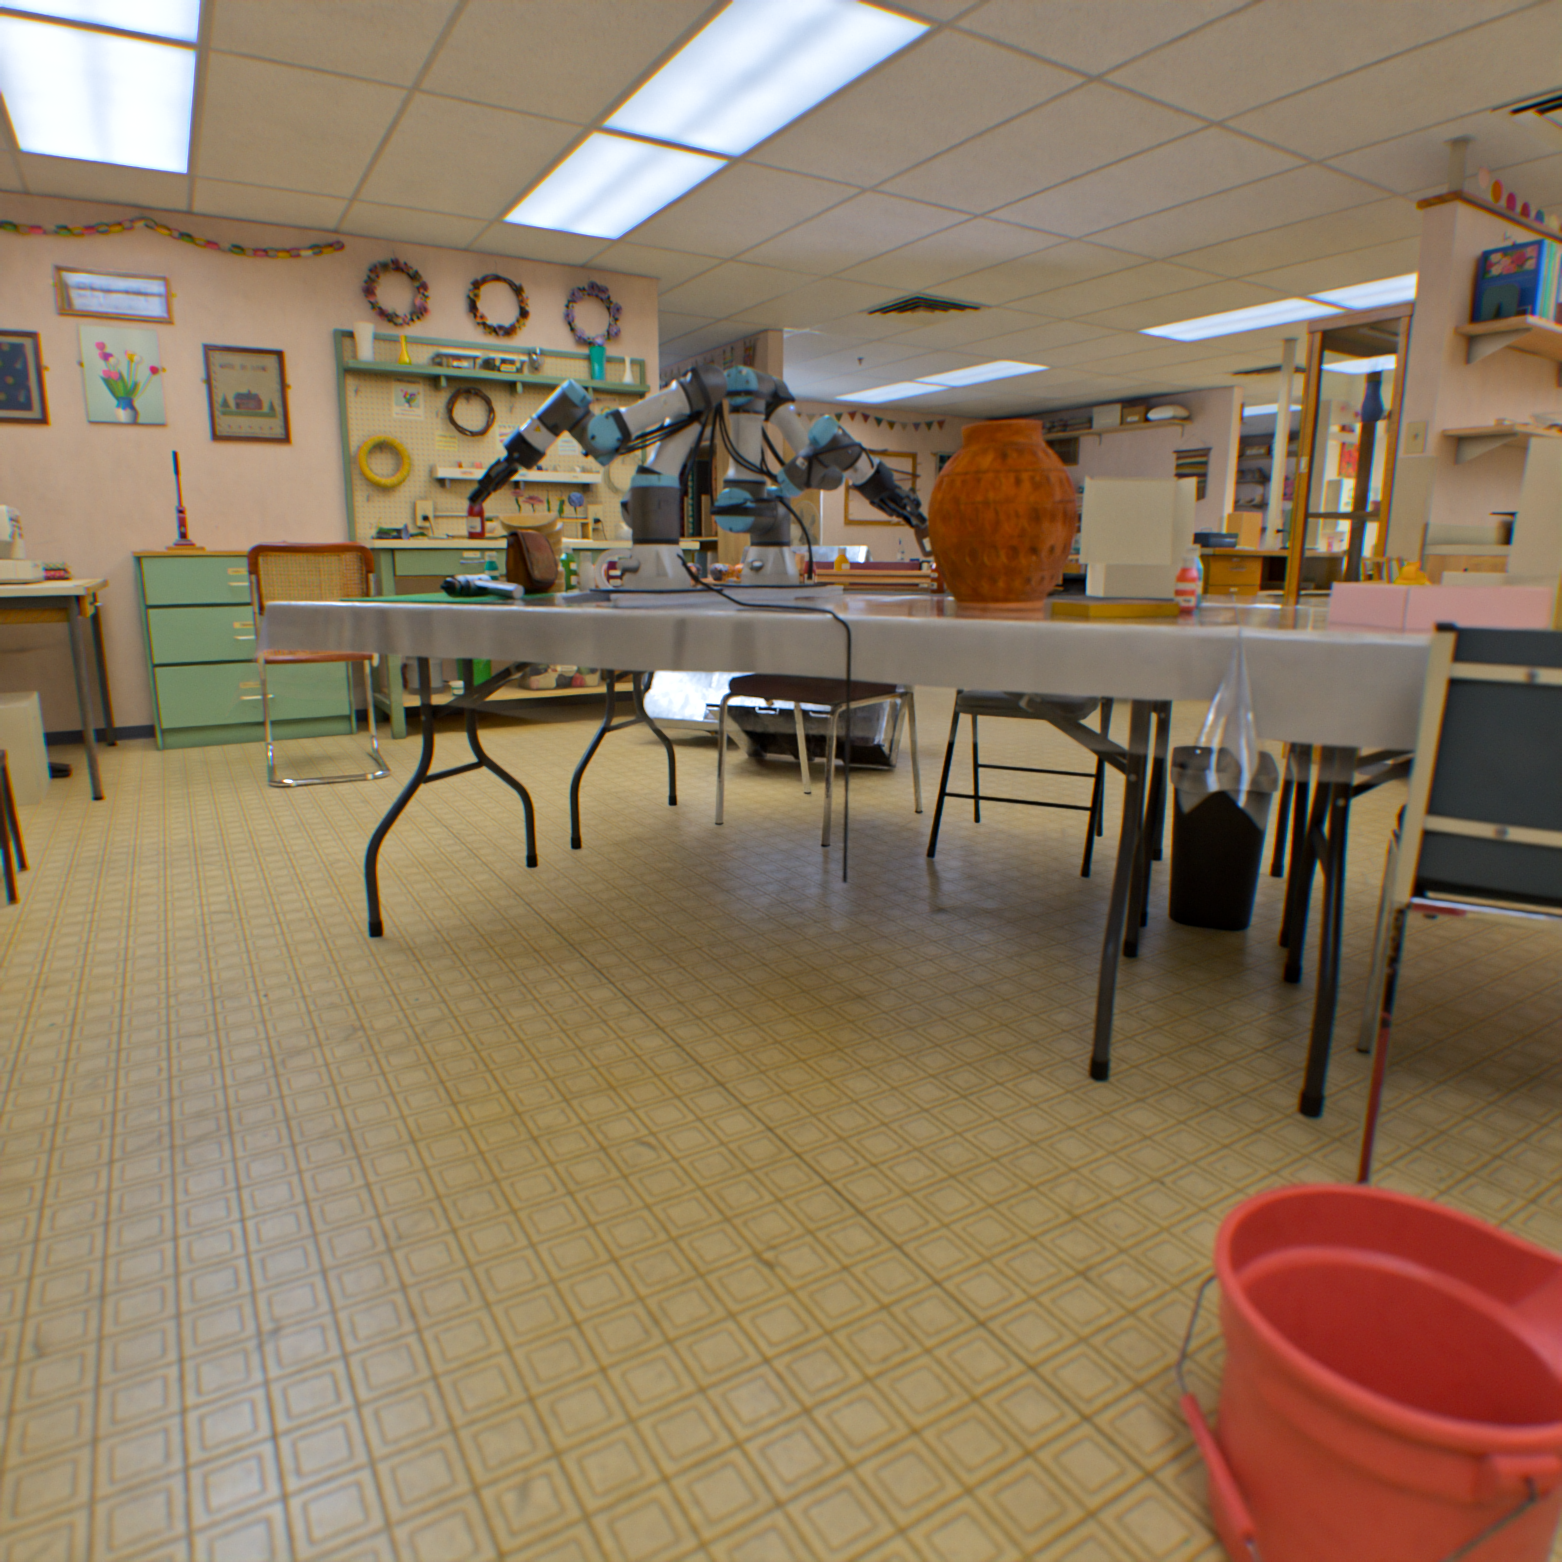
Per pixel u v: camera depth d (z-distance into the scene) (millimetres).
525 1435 965
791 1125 1513
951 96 3273
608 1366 1053
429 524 5078
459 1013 1876
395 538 4758
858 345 7266
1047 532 1704
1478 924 2345
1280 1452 768
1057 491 1700
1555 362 4017
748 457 2048
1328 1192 932
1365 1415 688
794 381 8805
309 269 4650
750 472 2051
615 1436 966
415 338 4909
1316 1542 748
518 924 2334
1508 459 3952
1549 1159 1410
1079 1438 964
